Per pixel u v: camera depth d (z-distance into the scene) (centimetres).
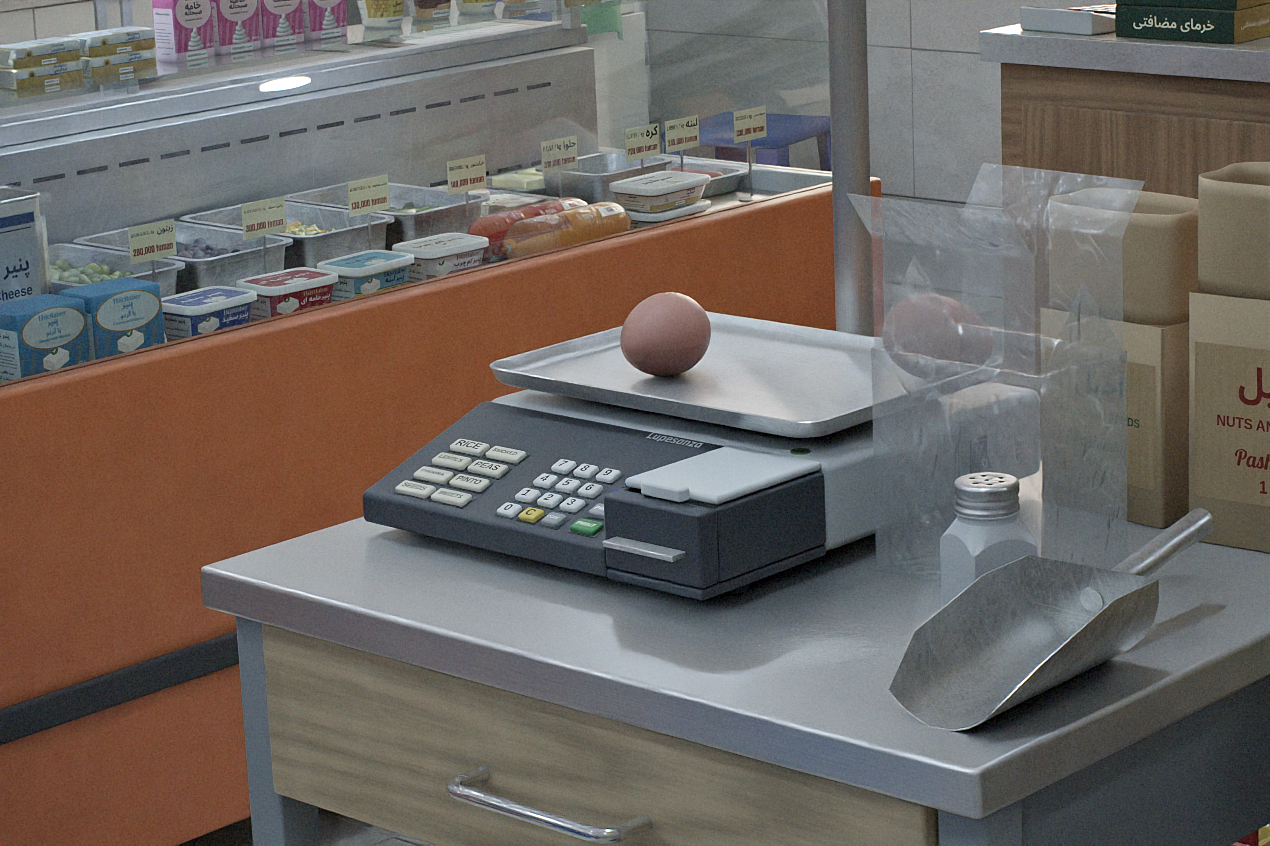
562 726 192.7
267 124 431.6
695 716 182.9
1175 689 182.6
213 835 397.9
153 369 354.9
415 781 203.6
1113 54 423.5
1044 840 183.0
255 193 431.7
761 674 186.0
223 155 426.6
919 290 702.8
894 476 210.4
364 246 411.0
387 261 389.5
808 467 203.8
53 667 350.2
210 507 364.0
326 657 207.2
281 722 212.1
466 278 390.4
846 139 226.1
